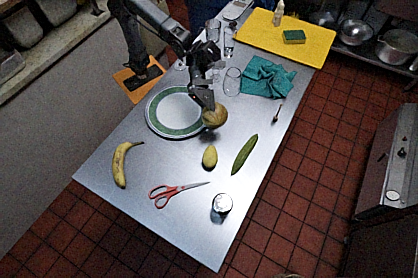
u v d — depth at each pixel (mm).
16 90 1123
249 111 988
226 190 822
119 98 1839
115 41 1552
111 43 1530
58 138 1491
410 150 1319
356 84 2244
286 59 1139
